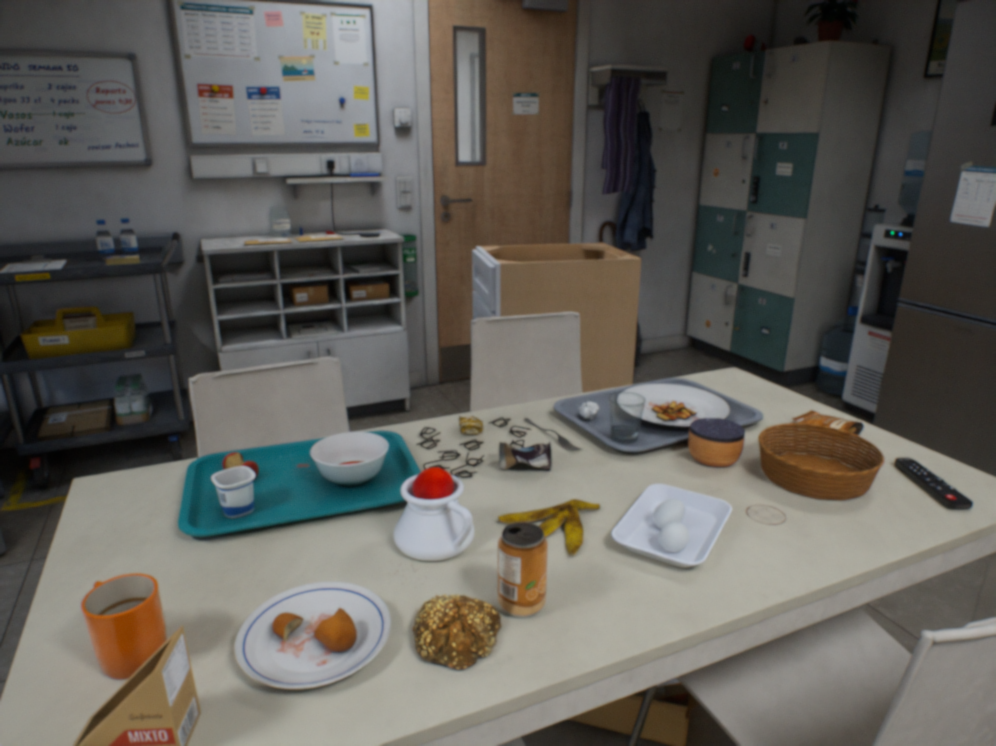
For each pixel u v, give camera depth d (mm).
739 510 1132
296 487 1200
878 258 3213
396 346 3296
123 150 2857
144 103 2843
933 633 751
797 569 975
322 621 821
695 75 3895
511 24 3373
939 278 2611
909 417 2809
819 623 1298
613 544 1038
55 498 2603
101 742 656
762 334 3822
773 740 1058
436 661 792
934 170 2570
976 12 2349
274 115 3052
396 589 934
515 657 811
